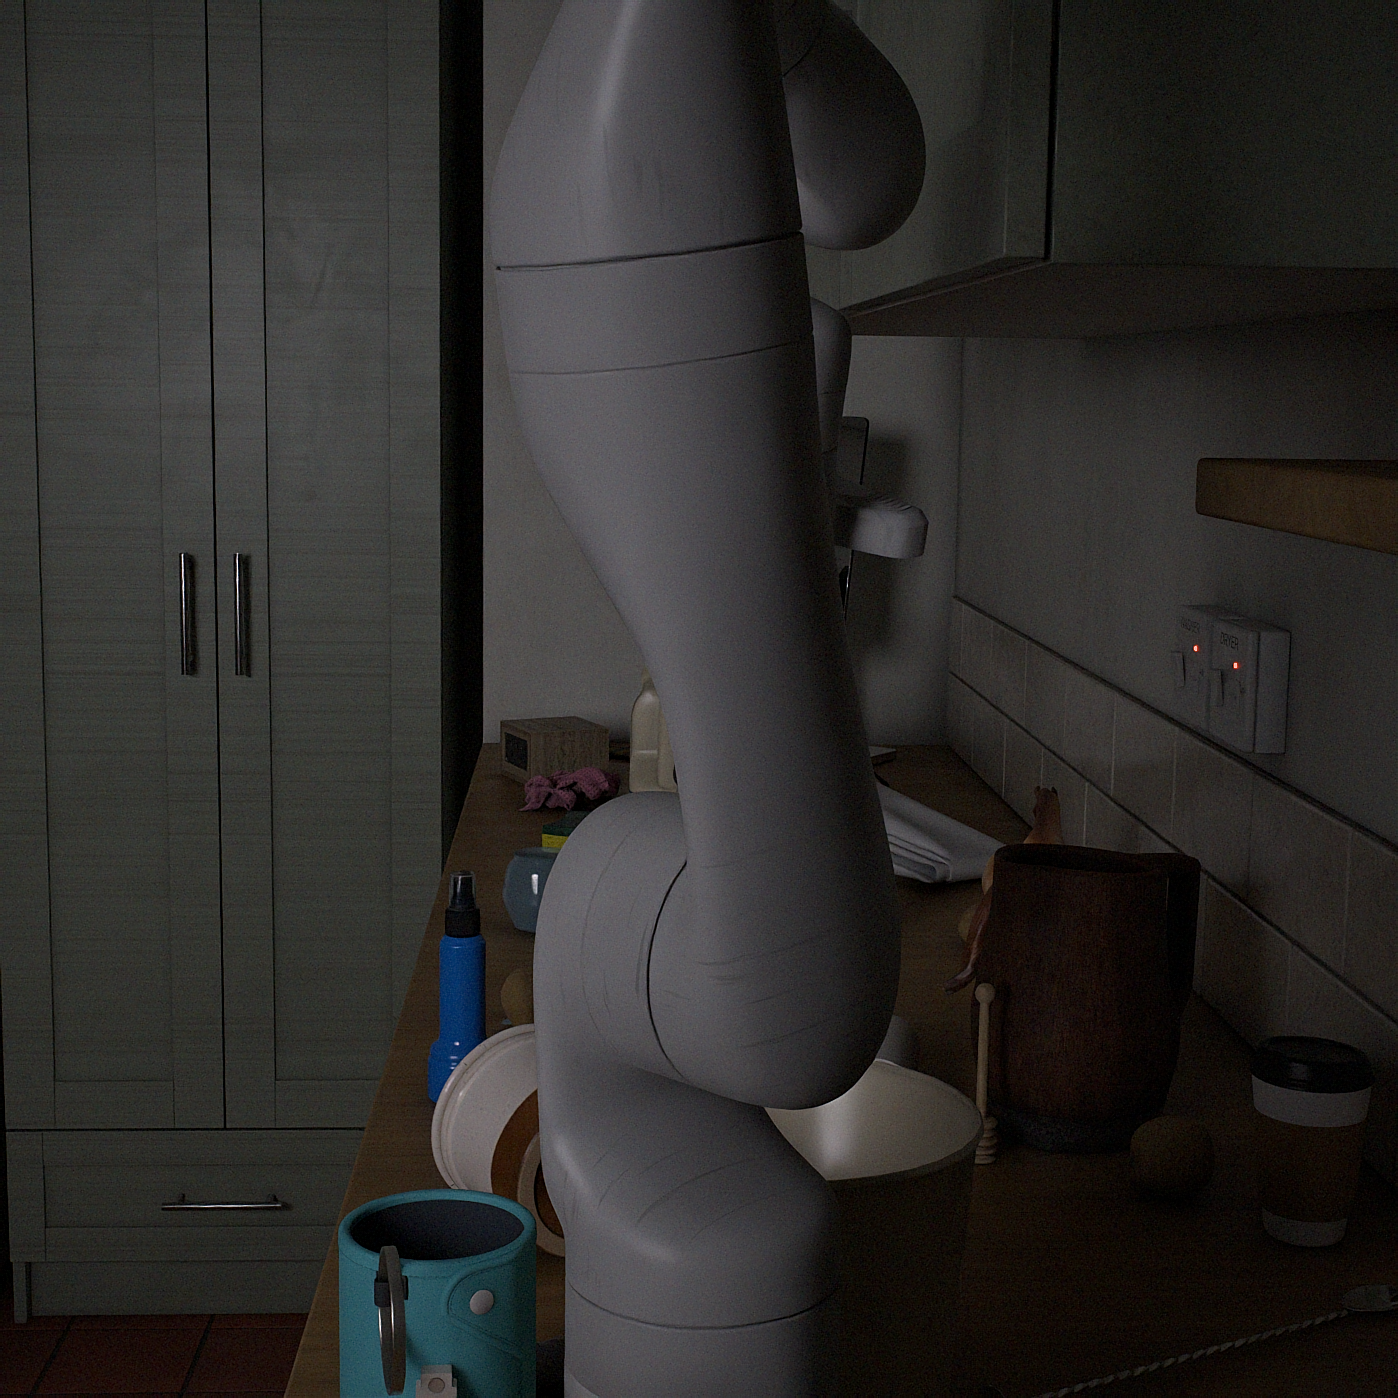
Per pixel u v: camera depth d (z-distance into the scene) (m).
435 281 2.916
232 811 3.001
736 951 0.635
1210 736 1.663
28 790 2.981
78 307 2.903
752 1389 0.676
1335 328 1.390
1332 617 1.392
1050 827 1.654
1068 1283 1.124
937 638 2.841
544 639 2.813
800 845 0.641
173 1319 3.127
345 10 2.869
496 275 0.625
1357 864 1.318
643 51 0.577
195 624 2.962
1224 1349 1.034
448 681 3.122
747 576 0.619
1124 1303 1.100
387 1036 3.065
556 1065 0.694
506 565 2.797
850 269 1.423
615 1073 0.702
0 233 2.877
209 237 2.897
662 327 0.595
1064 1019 1.295
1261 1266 1.150
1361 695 1.339
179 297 2.901
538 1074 0.697
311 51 2.874
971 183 0.973
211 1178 3.080
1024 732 2.332
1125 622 1.929
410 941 3.040
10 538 2.933
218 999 3.036
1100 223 0.894
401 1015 1.586
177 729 2.981
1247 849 1.539
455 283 3.220
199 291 2.901
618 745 2.798
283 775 3.006
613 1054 0.695
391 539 2.961
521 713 2.824
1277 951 1.470
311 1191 3.090
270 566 2.965
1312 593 1.431
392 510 2.956
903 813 2.126
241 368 2.918
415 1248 0.919
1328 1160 1.158
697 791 0.627
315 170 2.896
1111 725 1.938
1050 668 2.198
